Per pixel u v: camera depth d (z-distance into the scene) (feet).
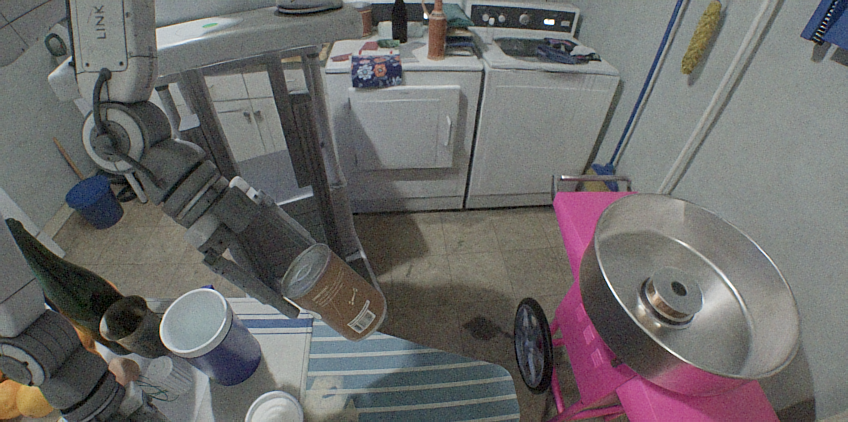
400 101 4.755
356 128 5.009
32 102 5.233
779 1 2.435
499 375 1.651
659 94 4.280
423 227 6.385
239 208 1.010
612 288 2.053
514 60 4.747
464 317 5.050
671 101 4.069
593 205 3.417
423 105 4.834
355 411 1.499
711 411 1.893
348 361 1.683
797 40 2.342
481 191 6.319
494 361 4.546
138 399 1.041
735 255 2.539
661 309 2.364
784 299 2.032
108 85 0.771
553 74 4.751
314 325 1.822
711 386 1.756
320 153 3.220
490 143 5.545
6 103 4.663
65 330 0.899
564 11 5.712
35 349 0.776
